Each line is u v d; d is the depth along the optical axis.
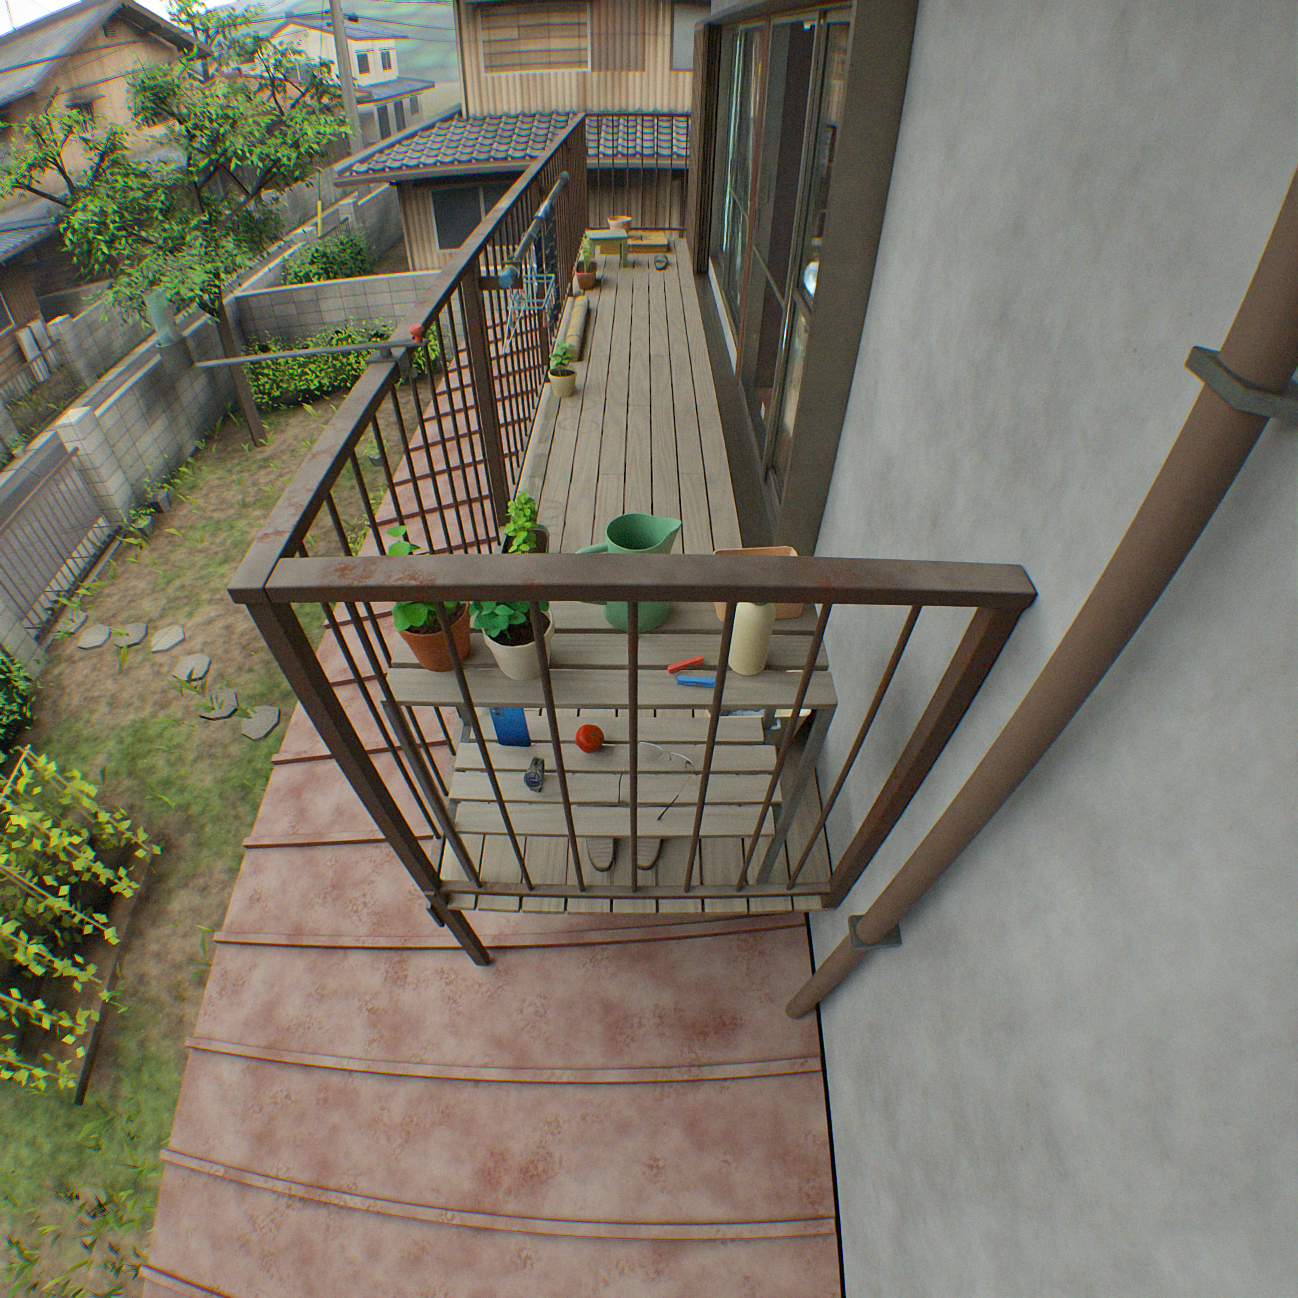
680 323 3.937
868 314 1.354
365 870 2.332
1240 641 0.449
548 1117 1.649
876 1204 1.113
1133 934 0.557
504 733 1.501
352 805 2.548
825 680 1.087
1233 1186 0.356
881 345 1.290
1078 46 0.529
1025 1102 0.695
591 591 0.771
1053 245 0.667
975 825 0.803
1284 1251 0.284
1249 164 0.363
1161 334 0.514
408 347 1.227
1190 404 0.490
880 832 1.264
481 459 4.051
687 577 0.772
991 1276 0.667
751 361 3.244
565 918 2.053
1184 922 0.489
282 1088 1.821
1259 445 0.416
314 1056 1.849
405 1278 1.385
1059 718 0.629
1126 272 0.549
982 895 0.884
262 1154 1.675
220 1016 2.031
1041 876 0.739
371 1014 1.953
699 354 3.620
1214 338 0.448
